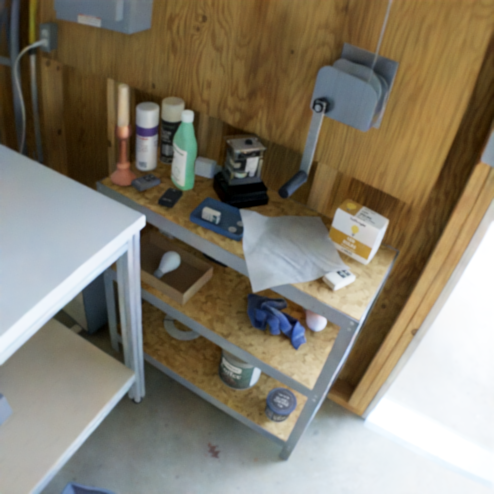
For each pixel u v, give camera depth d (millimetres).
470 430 1751
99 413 1371
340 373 1820
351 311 1067
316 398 1284
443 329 2164
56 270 940
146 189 1294
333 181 1356
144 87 1423
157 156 1427
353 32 993
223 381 1650
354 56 1022
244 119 1296
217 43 1200
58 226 1039
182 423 1638
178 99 1303
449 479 1575
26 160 1218
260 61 1166
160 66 1343
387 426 1727
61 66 1713
